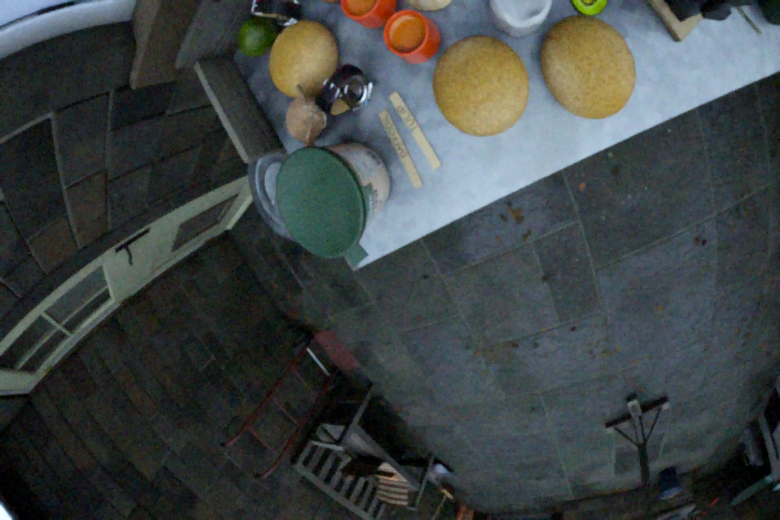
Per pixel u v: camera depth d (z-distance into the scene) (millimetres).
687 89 176
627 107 240
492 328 1526
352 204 342
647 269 983
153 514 901
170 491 1080
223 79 399
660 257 925
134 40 234
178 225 1182
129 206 614
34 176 193
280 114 451
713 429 1024
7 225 159
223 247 2061
